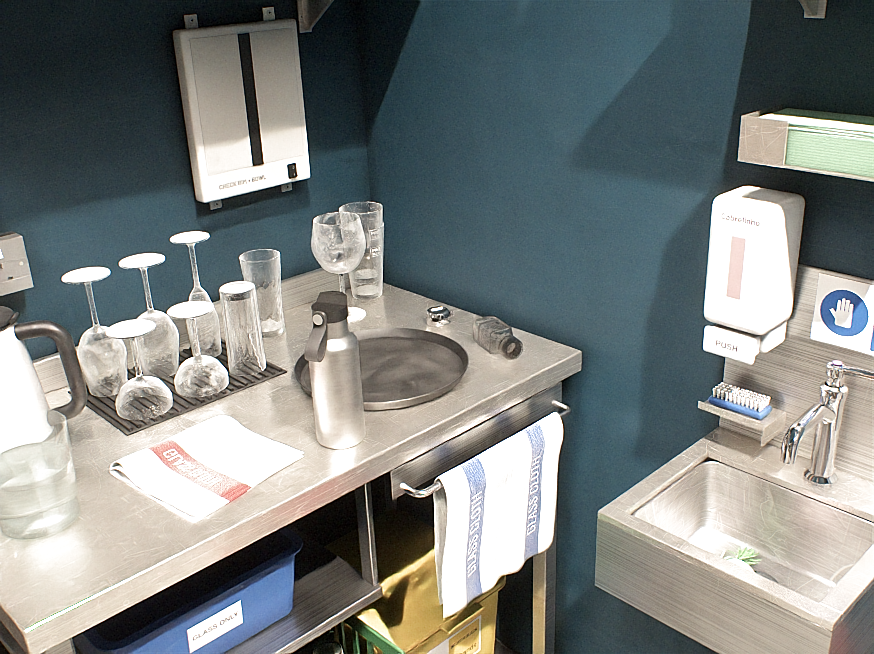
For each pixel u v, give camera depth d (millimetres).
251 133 1665
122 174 1563
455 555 1414
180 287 1700
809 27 1189
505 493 1477
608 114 1460
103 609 1062
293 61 1690
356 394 1317
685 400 1521
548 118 1550
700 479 1403
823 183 1239
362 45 1837
